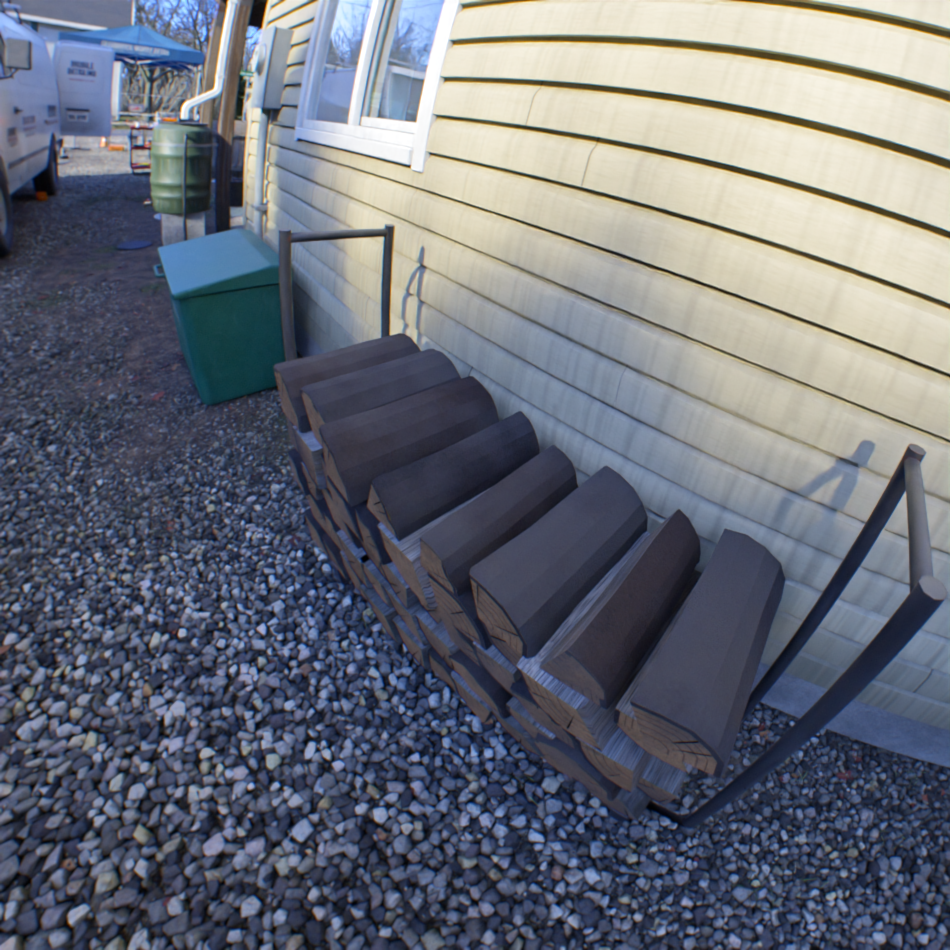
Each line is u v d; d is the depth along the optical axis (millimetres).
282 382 705
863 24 604
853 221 677
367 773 501
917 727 800
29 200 1706
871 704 825
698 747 394
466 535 592
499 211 959
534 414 1044
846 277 708
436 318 1143
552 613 547
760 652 564
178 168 2043
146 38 4130
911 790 726
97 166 3499
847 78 641
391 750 572
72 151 3913
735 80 698
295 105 1467
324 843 337
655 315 843
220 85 2214
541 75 847
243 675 527
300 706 558
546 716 531
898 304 674
